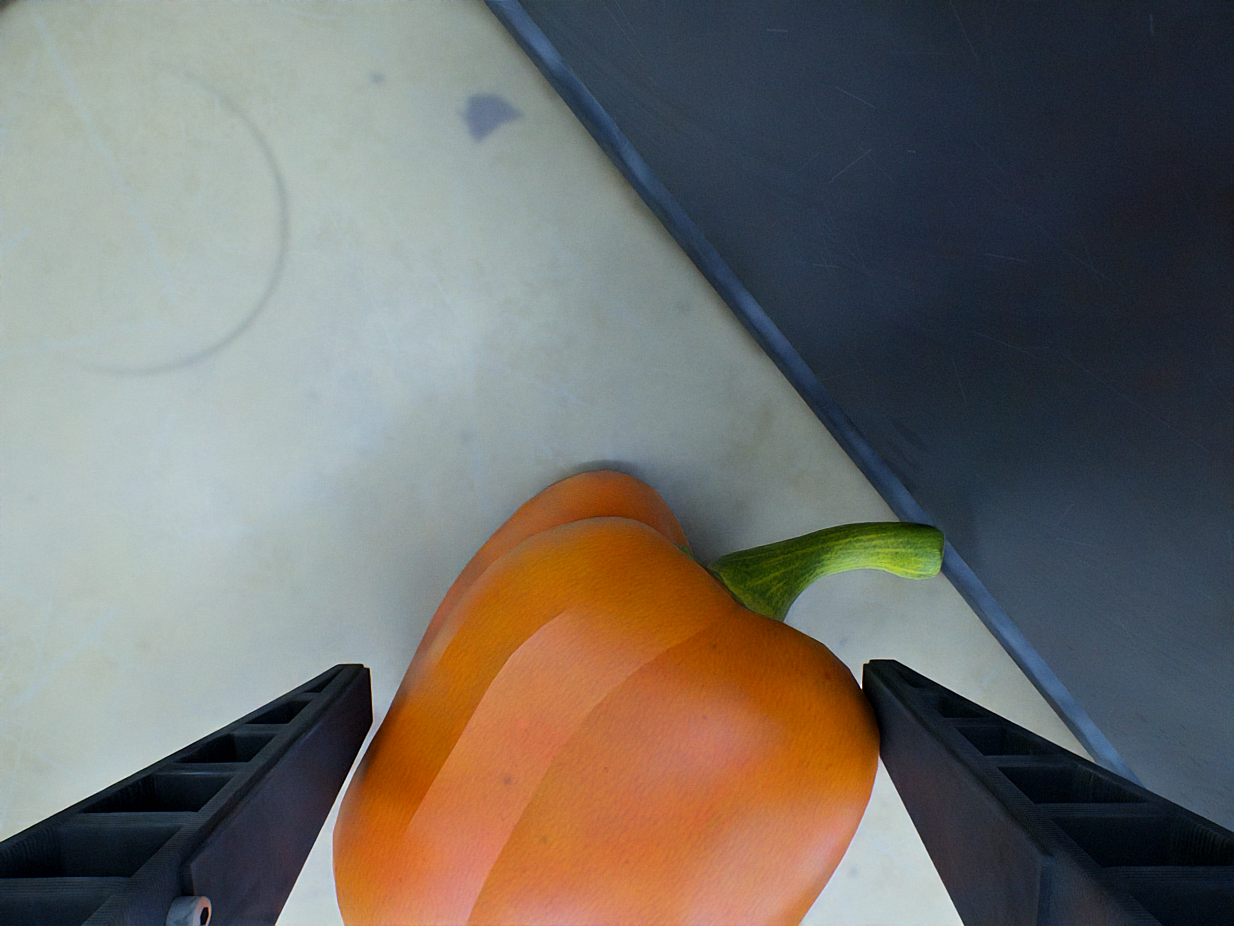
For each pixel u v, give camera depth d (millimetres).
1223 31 52
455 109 173
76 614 170
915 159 86
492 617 120
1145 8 55
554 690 115
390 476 175
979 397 110
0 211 164
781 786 112
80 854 85
